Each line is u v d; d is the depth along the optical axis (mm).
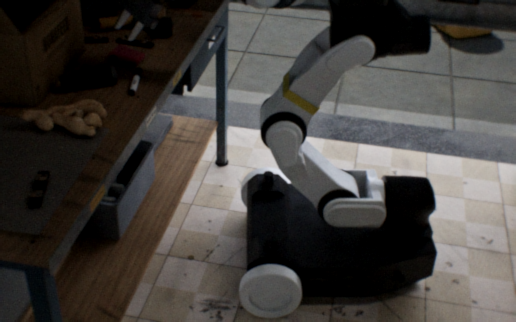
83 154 1577
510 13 2554
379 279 2242
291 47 3944
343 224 2261
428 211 2282
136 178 2282
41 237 1338
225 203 2736
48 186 1474
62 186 1475
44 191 1443
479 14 2580
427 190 2264
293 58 3827
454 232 2623
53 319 1422
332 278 2226
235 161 2980
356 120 3290
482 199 2800
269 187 2475
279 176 2537
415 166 2983
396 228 2326
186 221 2638
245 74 3654
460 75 3707
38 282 1358
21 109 1736
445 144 3135
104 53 2011
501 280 2414
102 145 1610
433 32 4180
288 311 2220
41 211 1403
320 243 2296
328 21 4267
